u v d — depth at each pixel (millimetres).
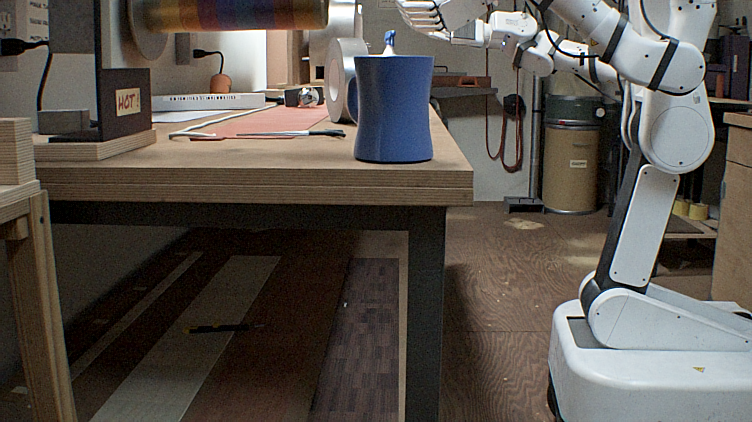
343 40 1098
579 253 3524
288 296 1324
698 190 3588
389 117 658
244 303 1280
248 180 645
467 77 4454
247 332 1138
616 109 4262
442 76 4554
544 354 2261
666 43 1096
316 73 2256
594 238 3838
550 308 2707
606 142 4799
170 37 1734
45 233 629
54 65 1128
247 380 959
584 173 4387
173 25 723
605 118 4546
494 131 4820
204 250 1656
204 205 680
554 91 4445
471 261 3381
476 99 4778
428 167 647
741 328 1506
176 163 669
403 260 1588
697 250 3564
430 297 687
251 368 999
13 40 880
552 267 3275
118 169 648
